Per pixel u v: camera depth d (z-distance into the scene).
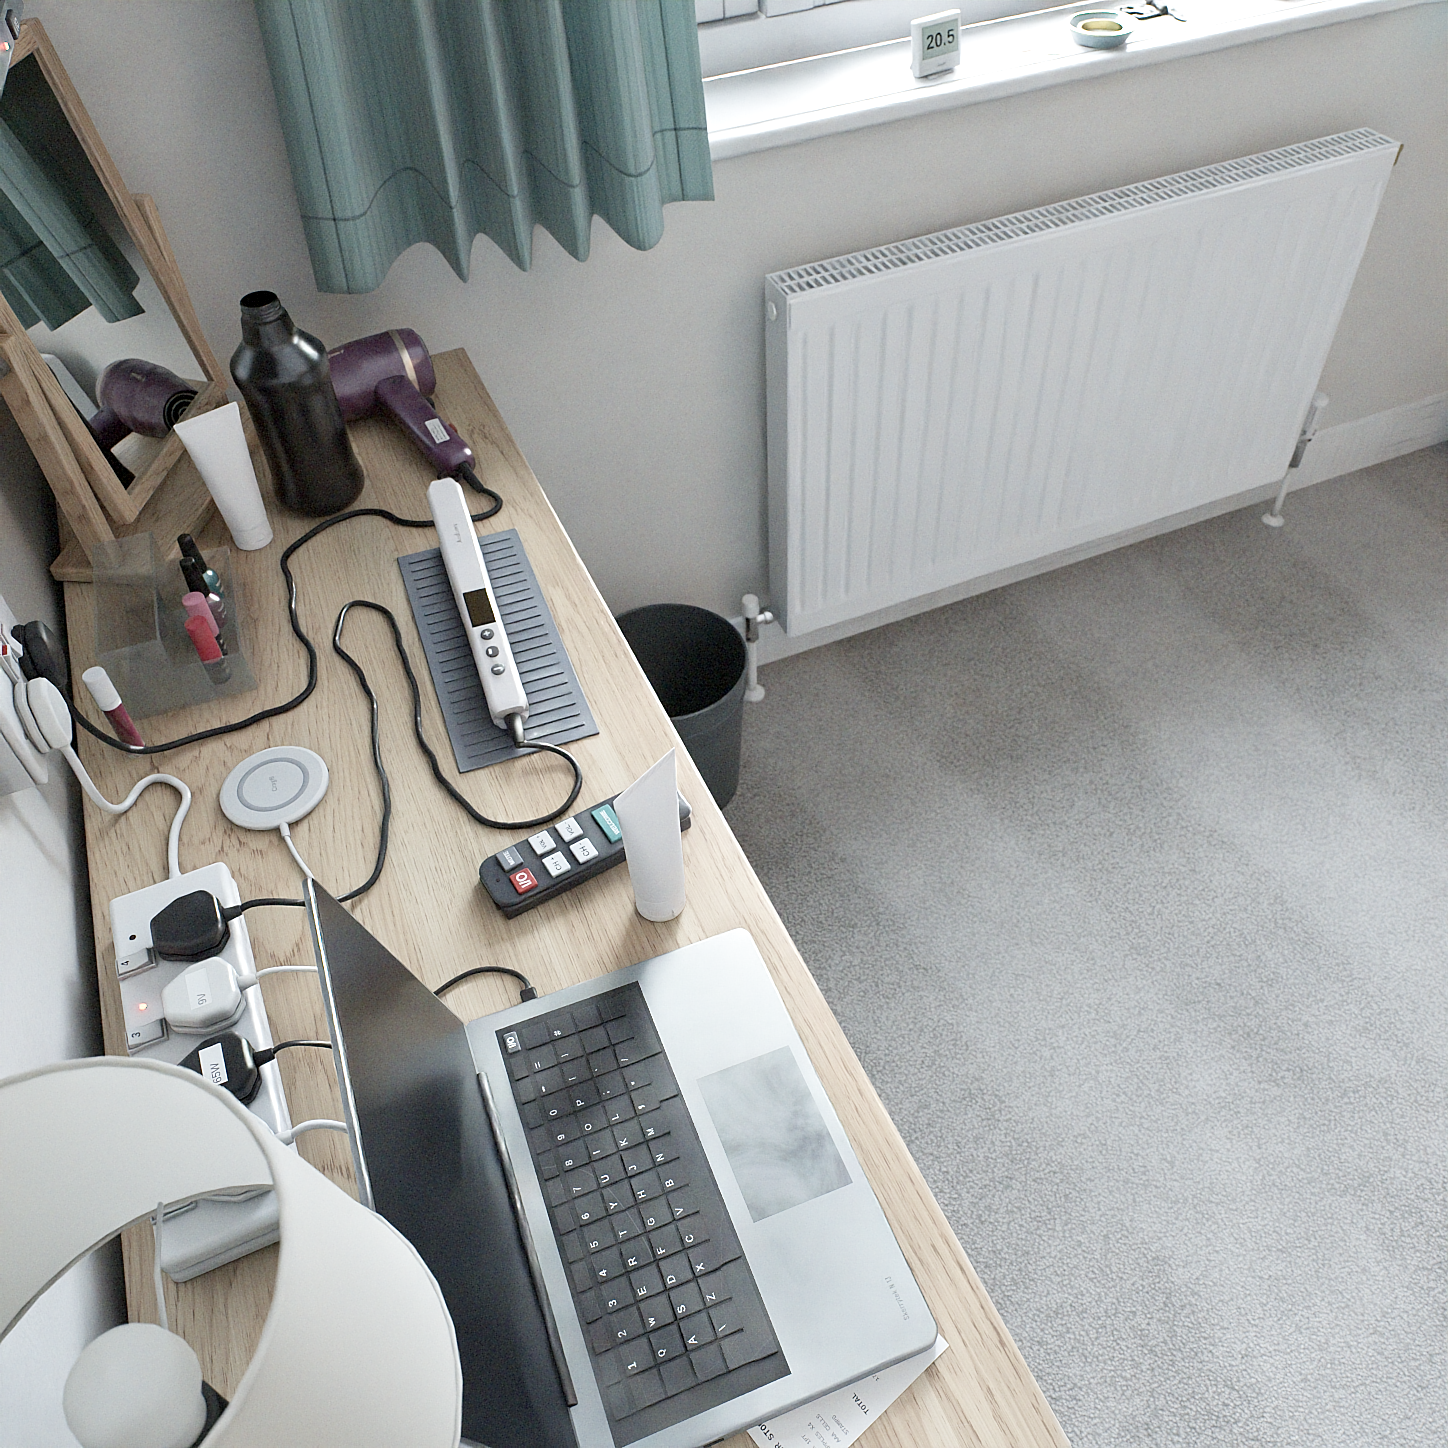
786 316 1.632
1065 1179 1.556
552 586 1.221
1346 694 2.101
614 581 1.964
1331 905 1.816
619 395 1.739
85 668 1.168
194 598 1.117
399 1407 0.456
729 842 0.996
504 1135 0.821
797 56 1.683
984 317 1.762
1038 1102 1.627
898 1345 0.723
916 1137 1.602
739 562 2.042
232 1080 0.806
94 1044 0.935
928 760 2.039
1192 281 1.870
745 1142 0.810
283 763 1.063
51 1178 0.502
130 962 0.893
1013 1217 1.527
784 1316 0.736
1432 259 2.213
